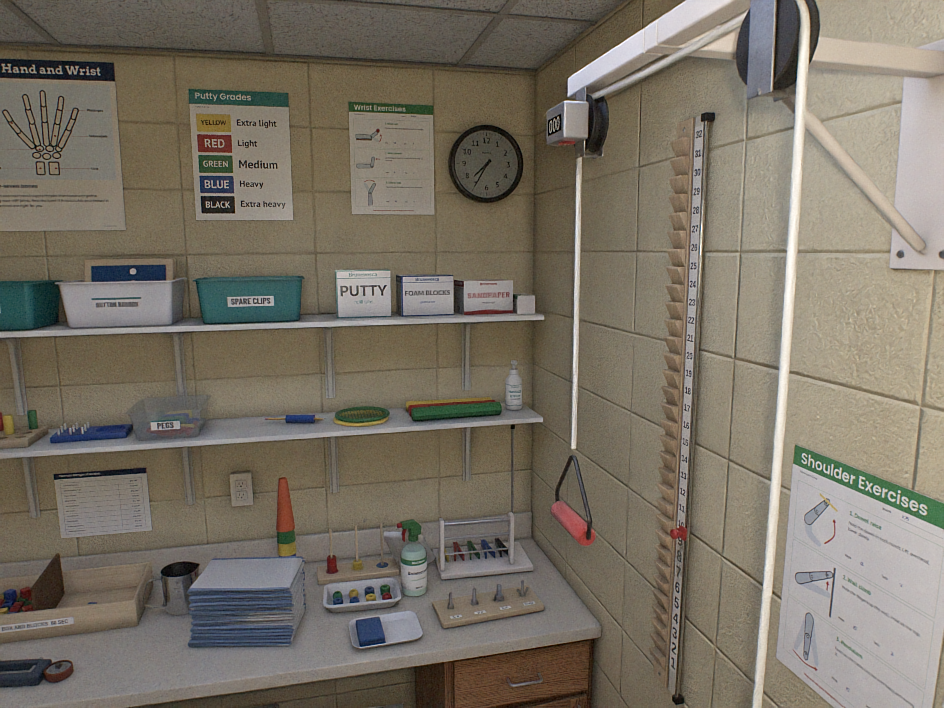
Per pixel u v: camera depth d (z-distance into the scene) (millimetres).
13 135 1898
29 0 1548
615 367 1748
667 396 1457
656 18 1464
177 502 2174
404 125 2166
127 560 2144
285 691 2366
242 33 1828
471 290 2120
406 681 2477
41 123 1911
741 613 1258
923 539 861
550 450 2260
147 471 2136
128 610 1877
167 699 1621
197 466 2172
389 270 2046
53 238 1967
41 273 1974
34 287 1776
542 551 2375
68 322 1807
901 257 874
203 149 2030
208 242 2077
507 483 2453
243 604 1779
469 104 2209
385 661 1748
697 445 1385
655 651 1547
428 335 2295
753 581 1219
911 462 879
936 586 844
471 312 2131
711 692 1365
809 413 1063
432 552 2262
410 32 1840
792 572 1112
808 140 1037
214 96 2014
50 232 1963
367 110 2131
